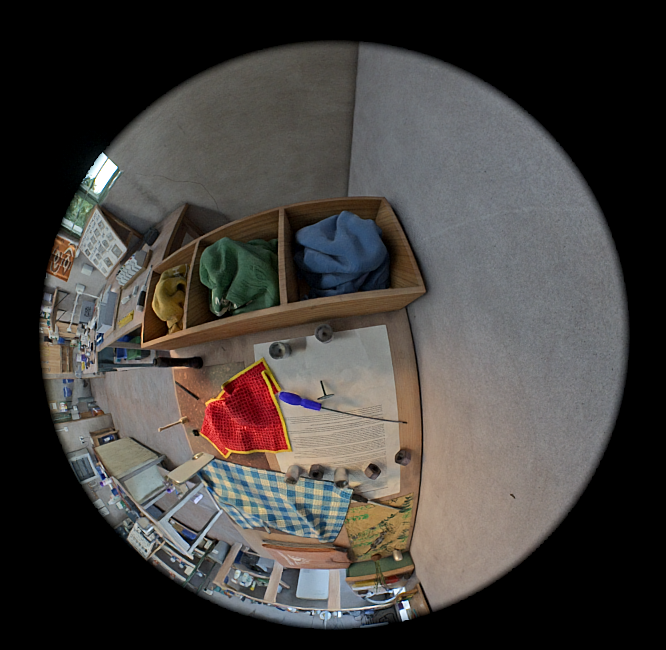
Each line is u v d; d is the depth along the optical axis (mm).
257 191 472
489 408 127
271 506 267
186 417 299
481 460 118
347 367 324
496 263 101
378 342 330
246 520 247
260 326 279
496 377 121
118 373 1055
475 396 156
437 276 213
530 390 71
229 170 316
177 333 214
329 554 203
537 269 55
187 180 256
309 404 294
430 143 91
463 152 62
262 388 311
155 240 323
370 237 203
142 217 250
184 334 214
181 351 327
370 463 293
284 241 234
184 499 467
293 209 254
